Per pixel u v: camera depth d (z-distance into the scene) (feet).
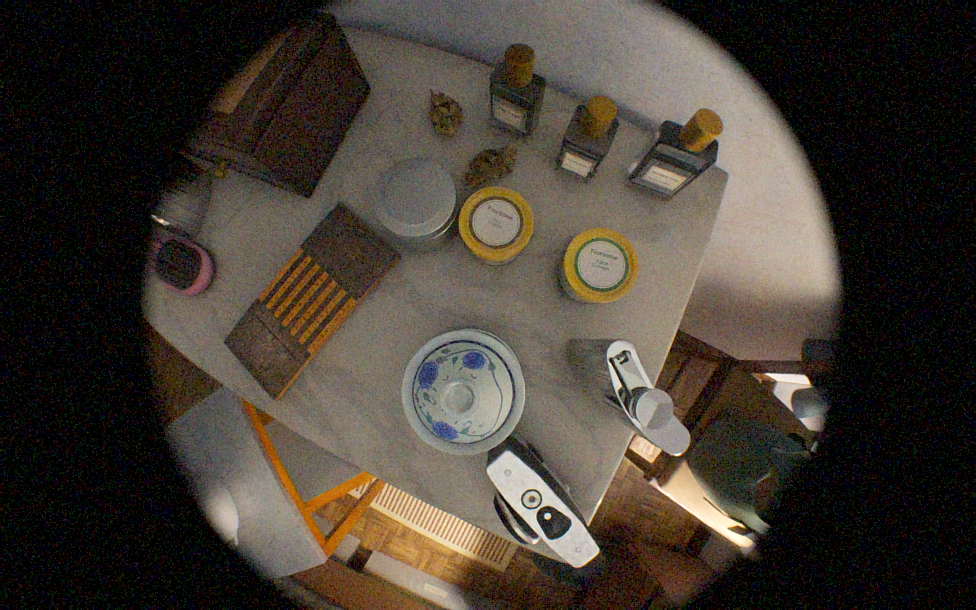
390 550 3.682
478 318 1.069
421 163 0.936
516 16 0.953
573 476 1.018
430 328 1.069
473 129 1.132
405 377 0.833
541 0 0.854
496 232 0.925
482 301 1.074
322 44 0.823
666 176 0.949
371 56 1.174
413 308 1.076
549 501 0.761
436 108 1.027
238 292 1.091
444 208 0.921
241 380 1.061
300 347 1.034
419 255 1.092
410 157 1.126
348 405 1.049
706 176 1.105
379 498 3.728
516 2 0.896
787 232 1.283
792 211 1.149
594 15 0.833
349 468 2.751
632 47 0.885
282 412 1.049
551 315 1.067
